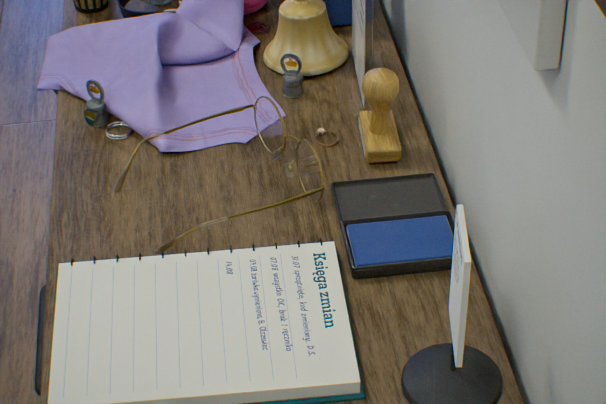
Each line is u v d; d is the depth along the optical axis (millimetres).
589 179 682
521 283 852
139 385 822
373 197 999
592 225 684
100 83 1130
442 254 928
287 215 987
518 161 830
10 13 2937
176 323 870
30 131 2534
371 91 1012
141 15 1218
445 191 1008
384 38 1204
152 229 976
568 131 712
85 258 950
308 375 827
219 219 935
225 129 1081
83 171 1040
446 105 1046
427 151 1053
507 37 827
